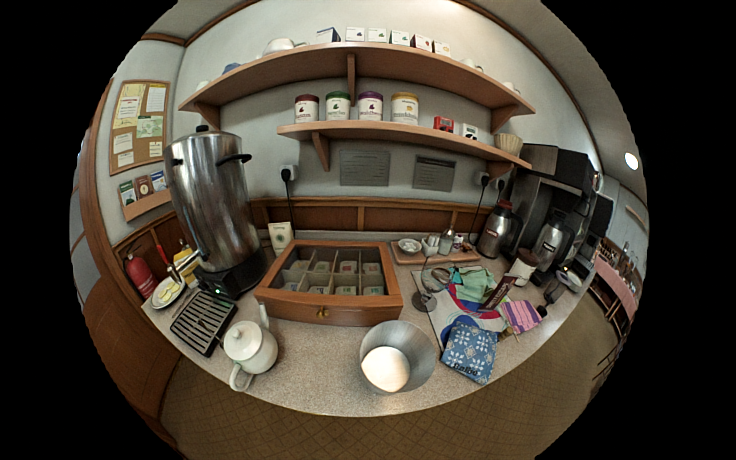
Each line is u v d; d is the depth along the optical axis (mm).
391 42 254
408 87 421
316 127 348
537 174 337
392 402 156
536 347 145
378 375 208
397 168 581
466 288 405
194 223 226
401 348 250
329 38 238
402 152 550
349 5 190
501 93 264
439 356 232
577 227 218
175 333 145
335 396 168
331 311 287
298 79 385
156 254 386
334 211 662
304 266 457
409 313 353
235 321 276
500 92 262
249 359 153
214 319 254
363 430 363
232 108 416
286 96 430
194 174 194
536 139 425
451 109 448
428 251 567
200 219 233
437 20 204
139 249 256
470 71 235
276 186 609
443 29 233
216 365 152
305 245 493
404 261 539
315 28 266
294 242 496
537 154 313
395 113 380
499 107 363
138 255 244
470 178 585
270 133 499
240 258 341
